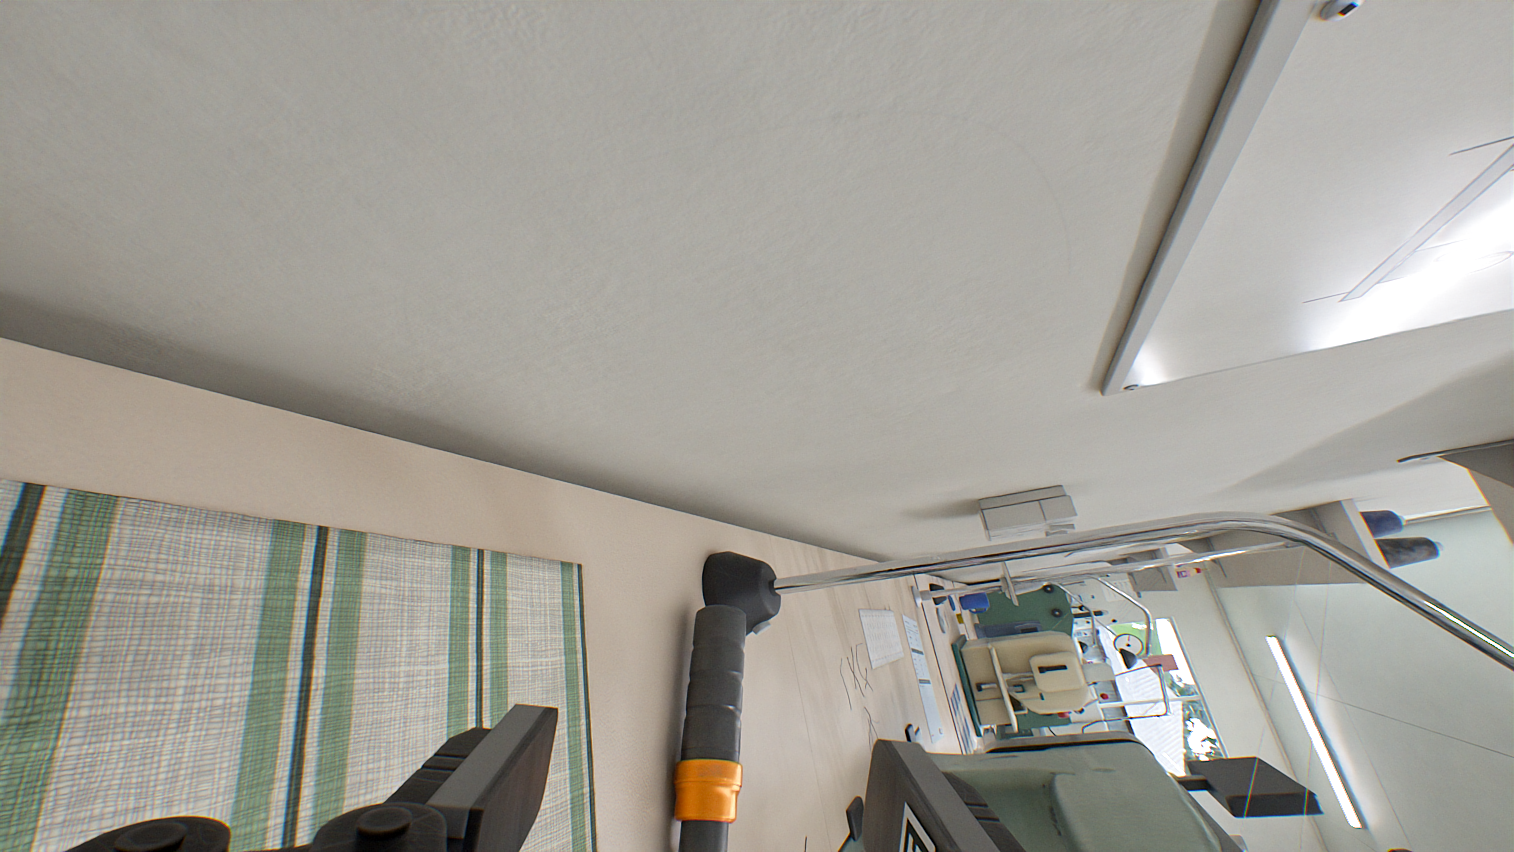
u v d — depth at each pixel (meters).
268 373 0.175
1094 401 0.311
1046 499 0.551
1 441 0.116
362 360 0.175
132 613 0.125
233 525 0.147
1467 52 0.112
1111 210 0.152
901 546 0.911
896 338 0.207
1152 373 0.267
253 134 0.100
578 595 0.258
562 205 0.125
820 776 0.459
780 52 0.098
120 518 0.128
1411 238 0.178
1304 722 4.960
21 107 0.090
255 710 0.140
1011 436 0.358
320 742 0.150
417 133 0.104
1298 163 0.137
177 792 0.123
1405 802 3.844
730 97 0.105
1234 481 0.689
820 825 0.431
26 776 0.106
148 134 0.097
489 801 0.078
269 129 0.099
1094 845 0.513
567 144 0.110
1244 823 5.536
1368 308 0.227
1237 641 5.895
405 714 0.172
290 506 0.161
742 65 0.099
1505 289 0.226
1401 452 0.639
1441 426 0.518
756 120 0.111
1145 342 0.230
